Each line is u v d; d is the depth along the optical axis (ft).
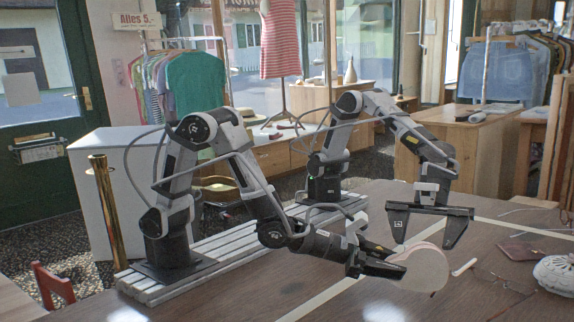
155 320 2.895
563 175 7.622
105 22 11.710
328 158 4.156
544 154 7.844
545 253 3.507
